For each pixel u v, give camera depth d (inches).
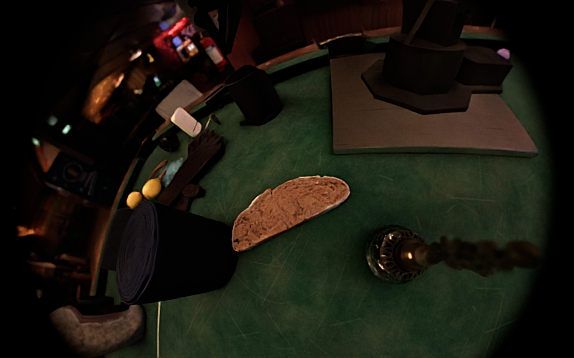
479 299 2.80
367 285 4.95
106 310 5.71
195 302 7.16
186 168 12.11
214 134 14.74
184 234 4.97
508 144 3.70
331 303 5.12
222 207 9.57
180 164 15.05
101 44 57.44
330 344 4.34
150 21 94.24
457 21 2.82
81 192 68.29
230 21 4.22
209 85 142.65
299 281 5.97
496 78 4.13
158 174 16.89
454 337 2.65
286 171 8.88
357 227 6.09
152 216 4.31
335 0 48.36
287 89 13.42
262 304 6.01
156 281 3.52
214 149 11.49
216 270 6.01
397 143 6.40
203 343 5.81
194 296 7.36
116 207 16.89
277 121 11.48
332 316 4.87
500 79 4.02
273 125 11.42
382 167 6.78
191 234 5.30
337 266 5.71
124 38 81.99
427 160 5.96
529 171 3.06
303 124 10.20
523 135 3.28
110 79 139.01
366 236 5.79
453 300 3.32
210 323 6.29
